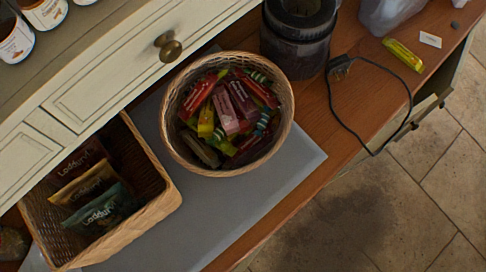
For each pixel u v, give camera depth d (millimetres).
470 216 1531
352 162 1295
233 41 844
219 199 721
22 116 340
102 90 415
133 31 378
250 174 735
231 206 715
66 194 574
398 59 814
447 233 1515
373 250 1517
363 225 1556
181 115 716
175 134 733
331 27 660
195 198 724
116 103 457
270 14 638
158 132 771
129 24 363
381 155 1655
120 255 691
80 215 559
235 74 735
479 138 1653
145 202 714
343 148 752
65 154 450
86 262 583
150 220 645
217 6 454
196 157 723
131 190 694
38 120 364
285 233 1564
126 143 760
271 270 1515
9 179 395
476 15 851
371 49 824
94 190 589
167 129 700
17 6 316
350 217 1571
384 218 1560
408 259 1492
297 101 790
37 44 350
